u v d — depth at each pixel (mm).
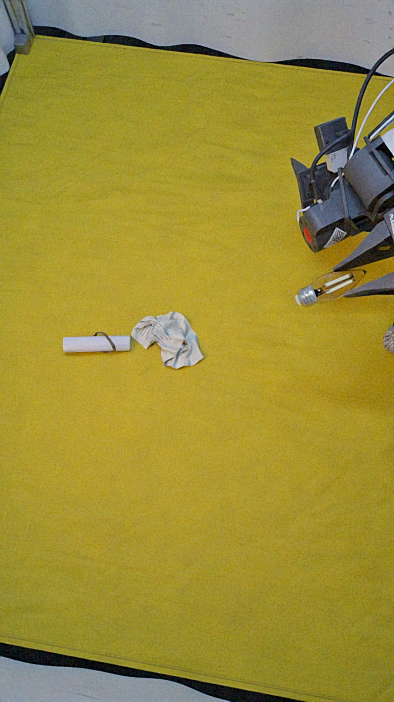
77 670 788
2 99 1154
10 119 1137
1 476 896
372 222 789
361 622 820
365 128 1121
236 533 864
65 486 890
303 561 849
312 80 1163
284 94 1152
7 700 623
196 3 1106
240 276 1012
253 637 815
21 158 1104
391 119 686
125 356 963
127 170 1092
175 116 1135
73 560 853
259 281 1009
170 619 824
